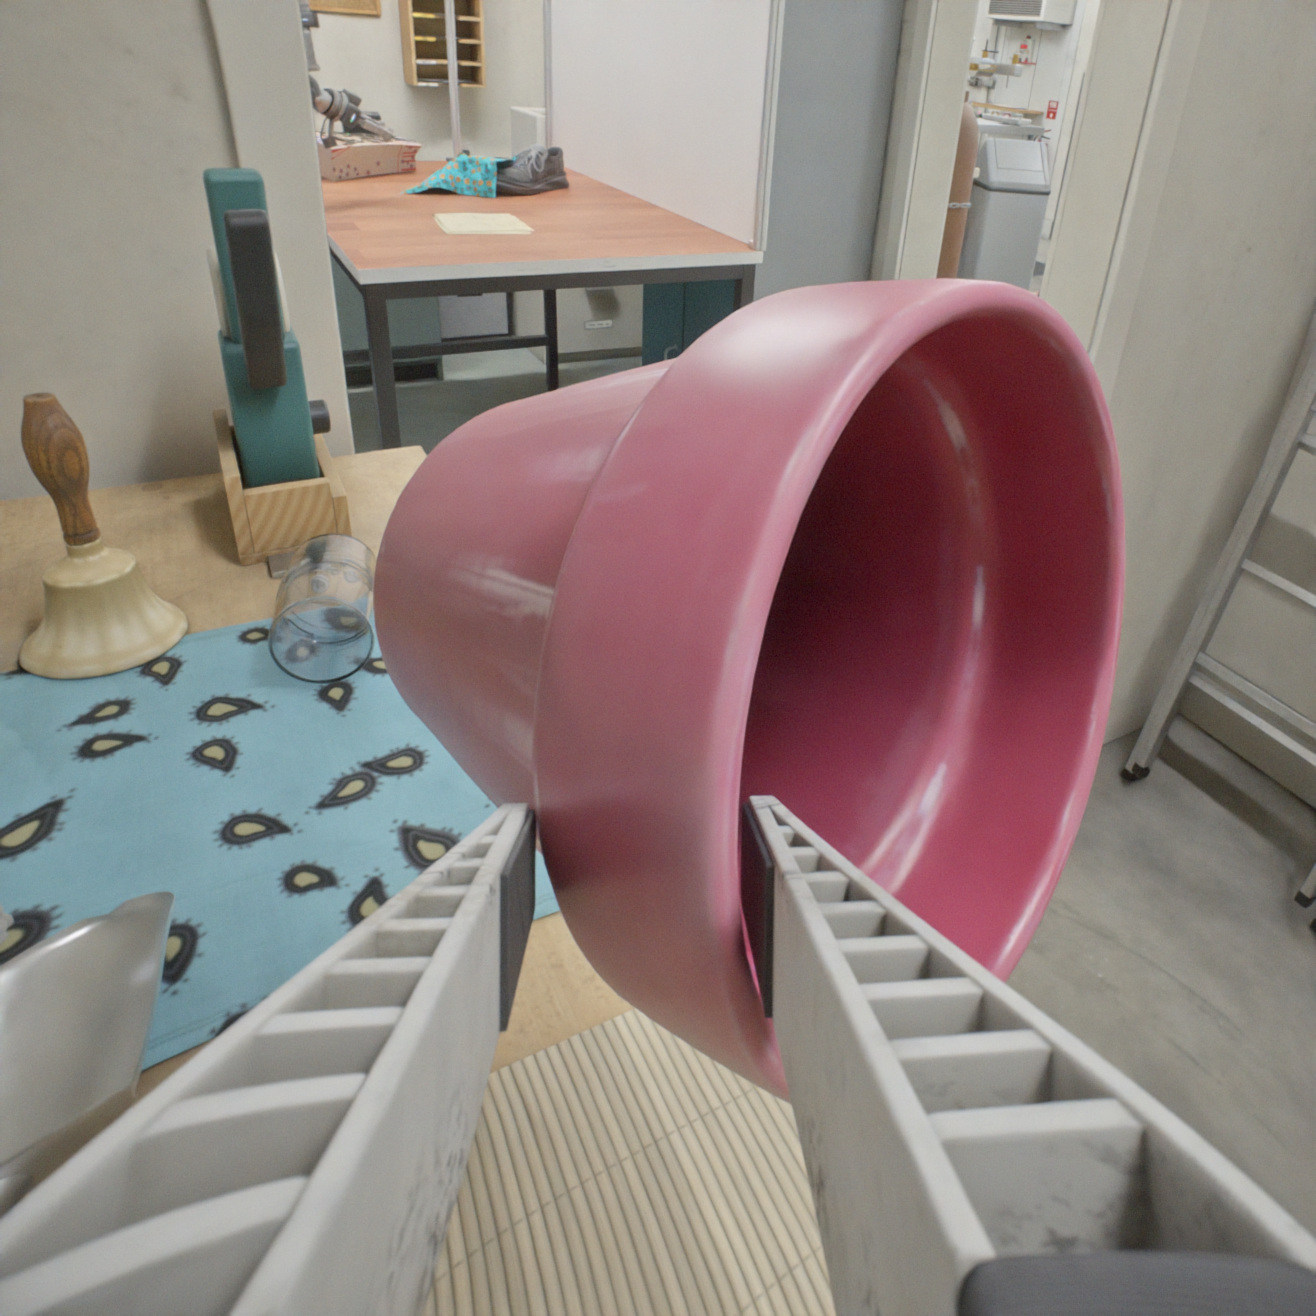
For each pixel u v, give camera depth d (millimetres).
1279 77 1337
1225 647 1922
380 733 524
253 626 603
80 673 541
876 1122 64
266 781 485
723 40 2123
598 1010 389
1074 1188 59
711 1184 329
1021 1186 59
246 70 705
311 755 504
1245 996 1423
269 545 669
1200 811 1777
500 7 3660
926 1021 78
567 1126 342
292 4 702
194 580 646
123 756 492
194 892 421
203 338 780
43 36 662
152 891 421
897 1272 58
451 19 2773
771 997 114
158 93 698
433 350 3169
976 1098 69
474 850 118
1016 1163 59
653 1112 349
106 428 771
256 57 704
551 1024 382
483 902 99
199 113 714
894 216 2556
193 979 386
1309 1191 1206
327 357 823
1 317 709
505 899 110
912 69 2398
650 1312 299
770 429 121
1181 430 1589
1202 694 1989
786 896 105
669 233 2225
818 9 2276
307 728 523
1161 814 1762
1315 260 1583
